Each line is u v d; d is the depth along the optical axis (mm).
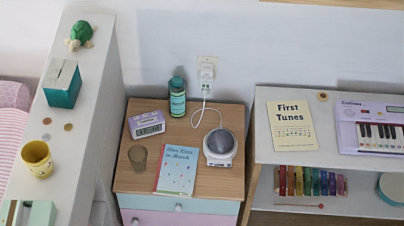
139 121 1776
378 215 2005
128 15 1620
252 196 1893
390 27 1592
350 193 2060
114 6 1593
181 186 1702
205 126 1869
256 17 1593
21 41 1751
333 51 1697
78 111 1353
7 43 1764
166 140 1828
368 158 1664
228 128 1866
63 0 1585
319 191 2034
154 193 1696
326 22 1592
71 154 1274
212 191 1711
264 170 2113
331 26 1605
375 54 1696
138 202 1780
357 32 1619
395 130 1685
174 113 1862
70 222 1179
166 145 1796
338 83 1830
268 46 1696
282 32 1640
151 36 1692
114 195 1812
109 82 1583
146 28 1663
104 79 1503
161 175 1725
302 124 1731
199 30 1656
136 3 1577
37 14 1641
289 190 2029
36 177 1226
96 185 1582
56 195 1206
